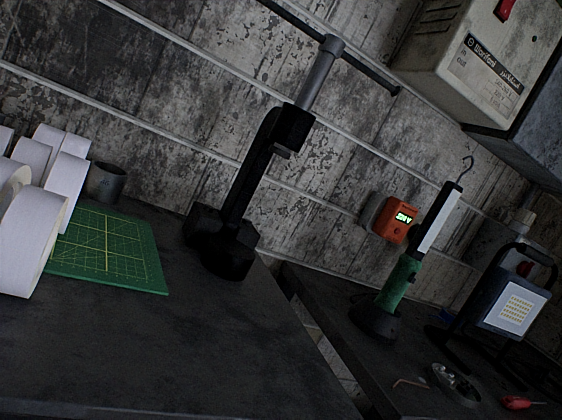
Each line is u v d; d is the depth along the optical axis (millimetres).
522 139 704
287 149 458
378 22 653
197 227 504
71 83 523
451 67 588
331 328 570
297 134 442
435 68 581
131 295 339
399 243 764
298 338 413
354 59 453
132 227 472
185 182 635
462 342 806
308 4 600
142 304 334
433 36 609
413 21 673
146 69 551
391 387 466
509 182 928
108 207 502
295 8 595
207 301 395
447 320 913
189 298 383
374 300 631
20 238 233
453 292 1007
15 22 474
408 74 657
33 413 202
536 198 992
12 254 231
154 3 524
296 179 709
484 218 943
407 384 498
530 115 689
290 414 290
